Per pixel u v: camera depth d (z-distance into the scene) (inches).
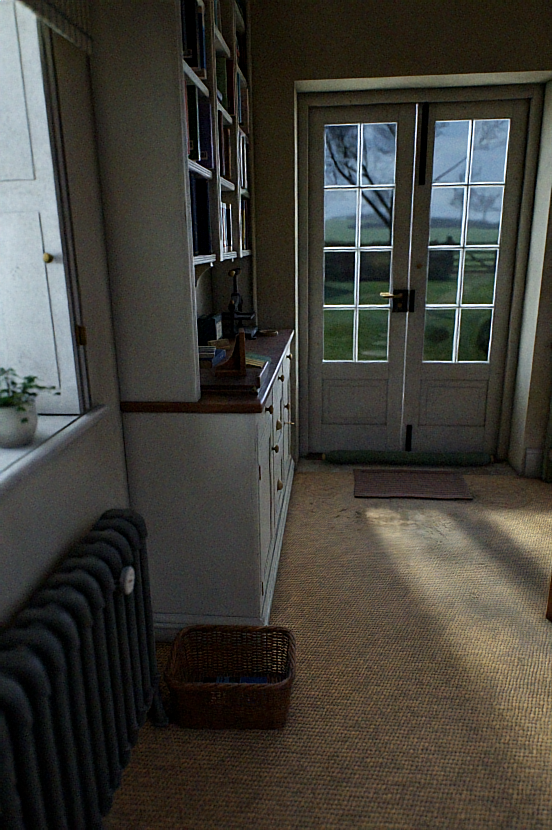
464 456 140.63
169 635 80.46
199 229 76.01
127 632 57.75
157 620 80.03
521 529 110.42
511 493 126.01
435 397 144.12
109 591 50.76
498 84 121.72
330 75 115.73
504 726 65.99
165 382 70.91
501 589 91.69
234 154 99.24
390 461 142.33
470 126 127.04
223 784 59.46
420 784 59.13
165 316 68.65
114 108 62.82
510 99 124.22
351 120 128.33
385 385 144.61
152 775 60.58
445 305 138.01
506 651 77.94
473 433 145.47
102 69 61.86
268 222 124.54
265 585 84.78
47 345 58.58
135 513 59.66
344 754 62.71
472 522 113.42
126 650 55.48
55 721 45.86
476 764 61.28
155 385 71.14
